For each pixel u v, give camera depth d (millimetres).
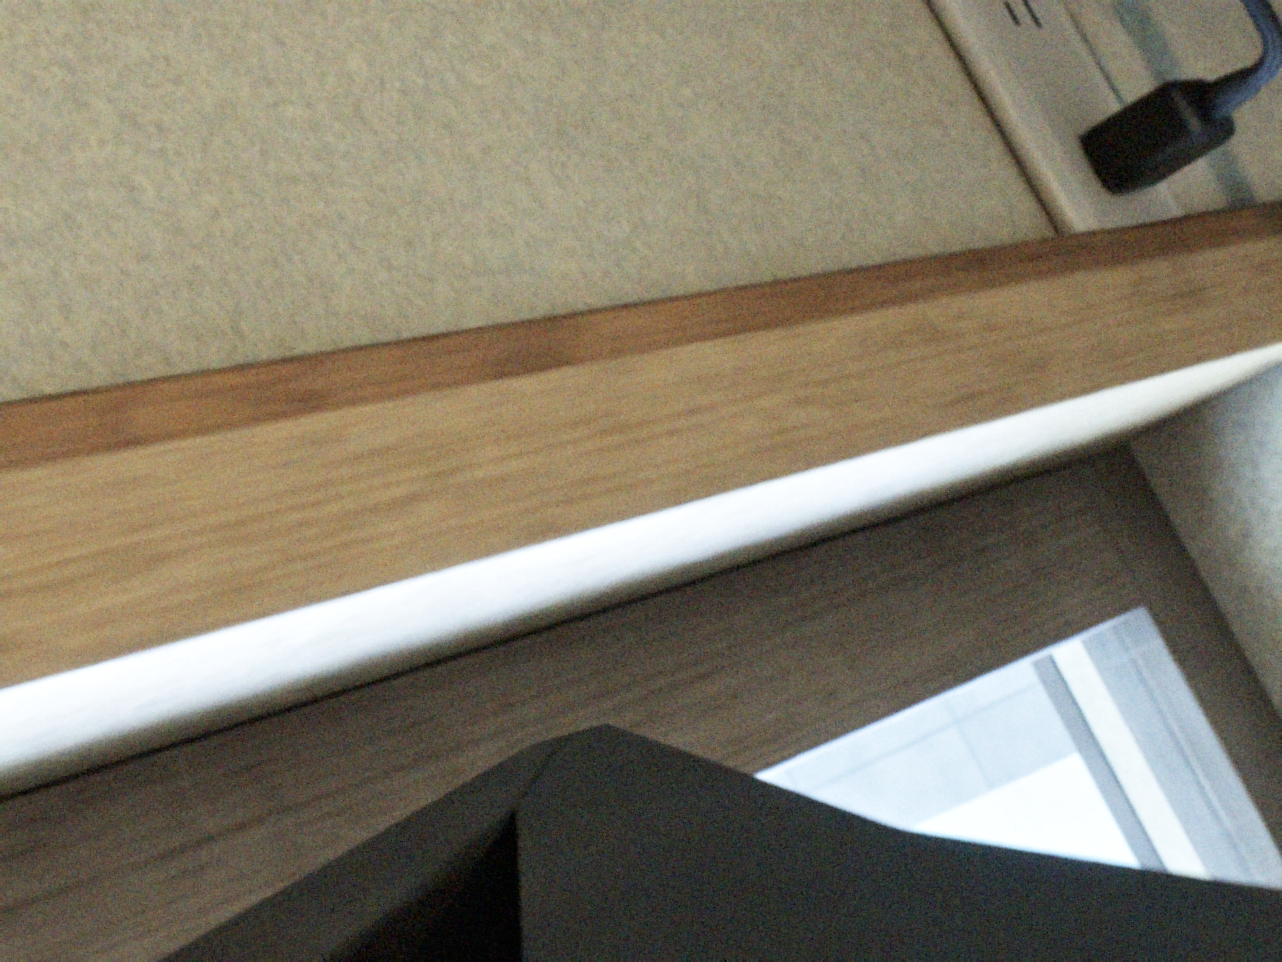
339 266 494
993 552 756
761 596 666
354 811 530
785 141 639
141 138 474
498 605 528
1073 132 739
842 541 705
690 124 611
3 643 379
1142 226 735
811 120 653
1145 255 725
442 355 485
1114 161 728
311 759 529
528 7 589
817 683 663
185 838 496
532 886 76
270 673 476
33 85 461
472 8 572
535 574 509
